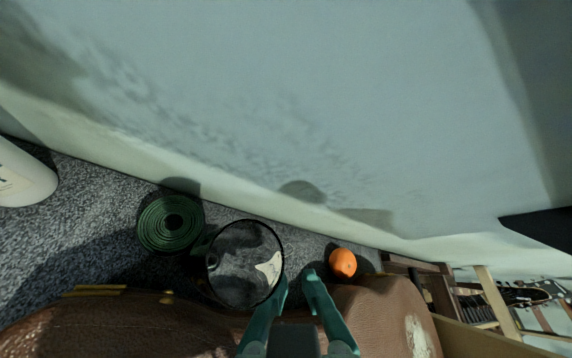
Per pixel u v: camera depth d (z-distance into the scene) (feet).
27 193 0.546
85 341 0.357
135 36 0.305
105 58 0.346
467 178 0.560
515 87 0.300
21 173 0.499
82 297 0.411
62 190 0.668
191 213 0.775
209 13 0.267
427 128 0.410
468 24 0.238
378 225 1.078
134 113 0.480
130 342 0.394
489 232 0.990
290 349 0.279
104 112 0.488
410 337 0.901
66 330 0.350
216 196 0.959
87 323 0.372
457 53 0.271
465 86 0.314
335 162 0.575
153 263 0.729
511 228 0.732
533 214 0.690
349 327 0.742
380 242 1.464
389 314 0.906
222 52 0.319
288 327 0.322
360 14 0.248
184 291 0.742
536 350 0.798
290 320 0.716
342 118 0.421
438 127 0.403
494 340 0.895
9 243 0.530
